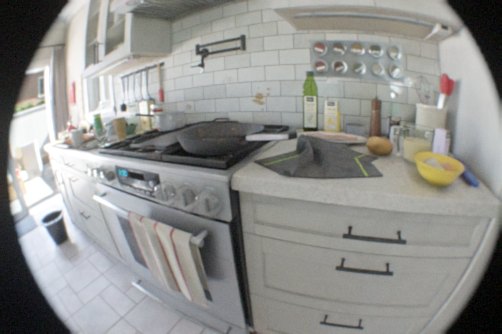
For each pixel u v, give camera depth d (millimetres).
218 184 543
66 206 1672
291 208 554
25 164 2929
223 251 608
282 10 632
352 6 529
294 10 628
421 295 465
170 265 672
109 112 1684
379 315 542
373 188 430
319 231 542
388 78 815
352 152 660
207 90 1210
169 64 1258
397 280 488
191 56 1180
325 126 899
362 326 595
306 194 479
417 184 425
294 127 1083
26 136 3964
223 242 594
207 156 709
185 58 1197
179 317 993
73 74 1920
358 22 684
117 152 767
